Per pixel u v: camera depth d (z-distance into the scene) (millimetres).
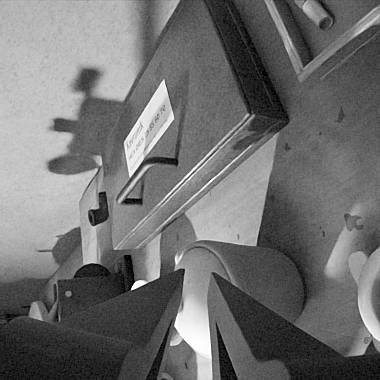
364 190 199
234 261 201
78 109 487
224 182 312
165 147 328
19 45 369
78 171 643
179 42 317
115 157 442
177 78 316
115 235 424
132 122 401
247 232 283
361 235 199
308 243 231
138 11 363
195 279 202
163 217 365
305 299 230
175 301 100
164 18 378
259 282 201
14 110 463
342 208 211
